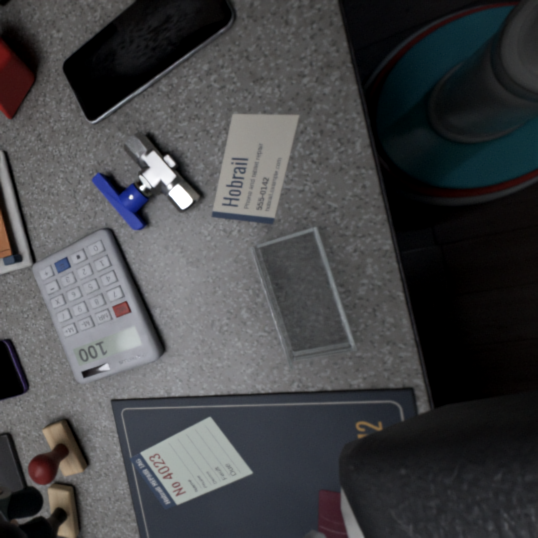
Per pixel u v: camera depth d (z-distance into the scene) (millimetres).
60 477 527
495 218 963
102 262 436
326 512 385
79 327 461
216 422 420
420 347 337
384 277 340
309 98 345
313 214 356
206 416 424
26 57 458
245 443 410
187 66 384
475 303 1003
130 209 408
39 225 483
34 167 474
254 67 359
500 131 778
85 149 443
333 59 333
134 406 460
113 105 411
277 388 391
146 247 428
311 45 338
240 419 408
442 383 1056
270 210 370
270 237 374
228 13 355
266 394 394
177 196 384
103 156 435
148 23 384
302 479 390
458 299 1016
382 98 908
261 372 396
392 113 905
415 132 892
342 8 326
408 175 910
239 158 375
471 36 830
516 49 558
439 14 954
